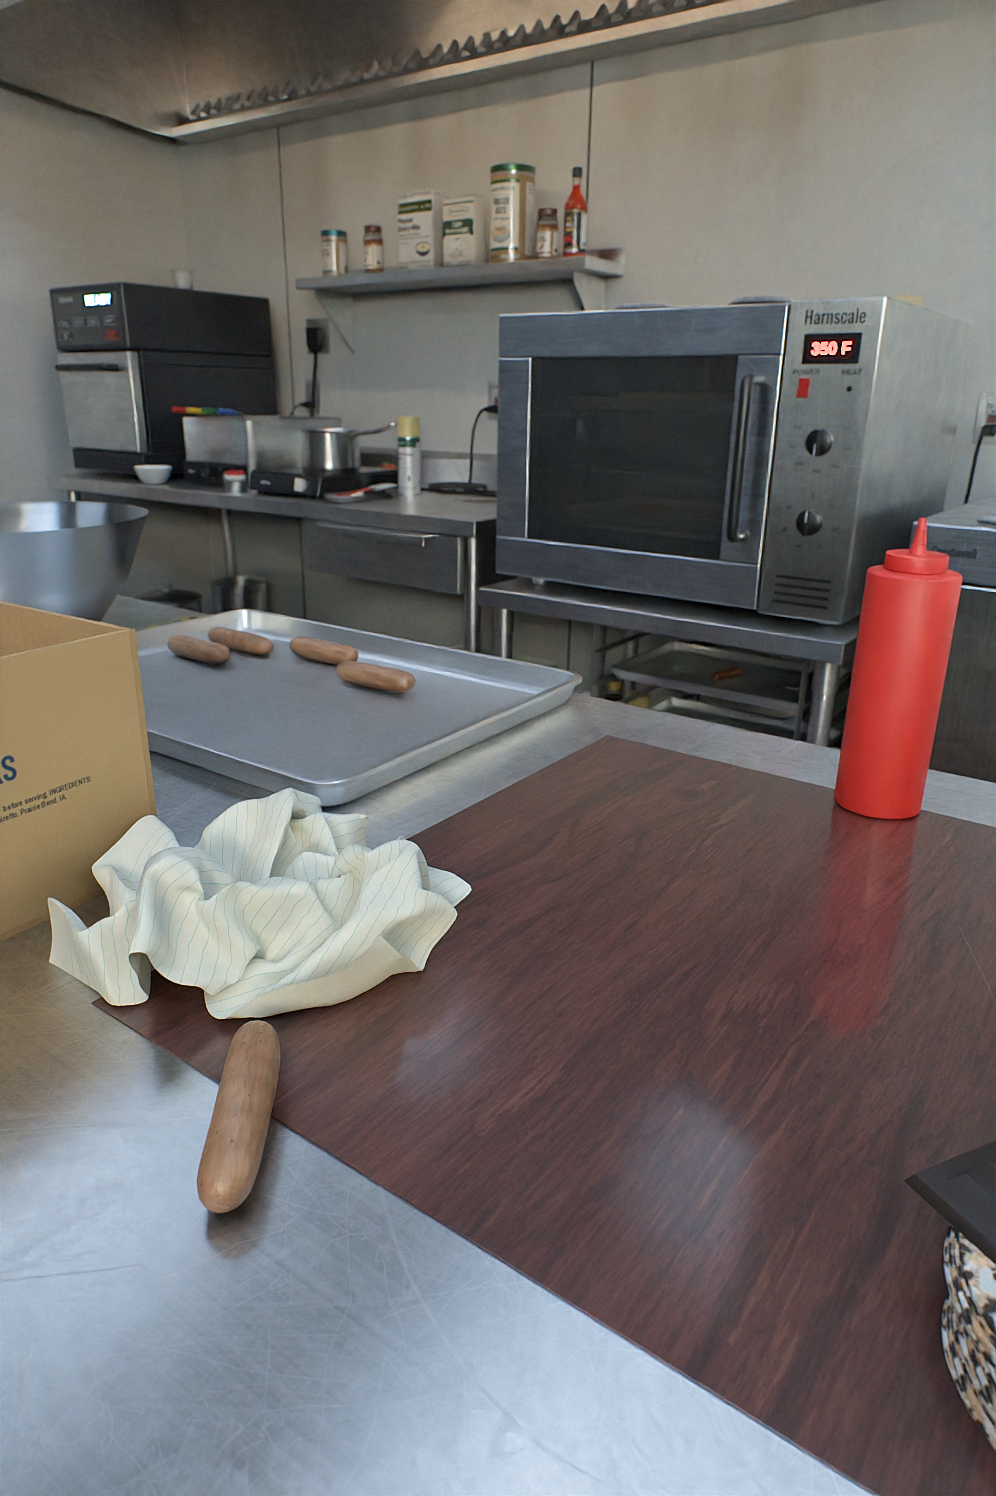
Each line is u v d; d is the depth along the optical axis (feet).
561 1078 1.270
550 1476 0.806
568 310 9.149
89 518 3.955
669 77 8.041
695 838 1.966
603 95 8.404
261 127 10.619
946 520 5.856
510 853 1.891
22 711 1.524
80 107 10.591
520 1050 1.323
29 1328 0.927
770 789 2.217
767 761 2.398
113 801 1.702
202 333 10.294
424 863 1.561
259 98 10.384
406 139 9.683
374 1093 1.238
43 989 1.449
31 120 10.217
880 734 2.007
